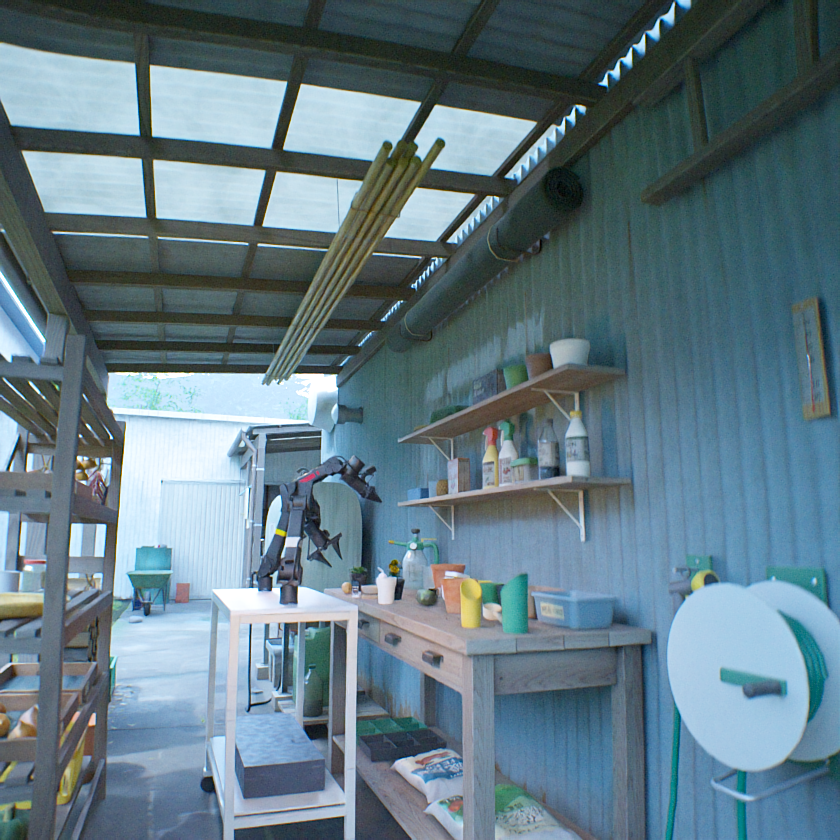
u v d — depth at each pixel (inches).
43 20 63.91
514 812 70.43
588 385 77.85
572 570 80.96
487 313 109.02
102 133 80.32
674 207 68.05
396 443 152.87
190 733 131.30
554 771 82.75
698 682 49.39
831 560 48.22
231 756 73.01
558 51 74.92
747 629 45.39
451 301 111.82
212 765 90.34
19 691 74.91
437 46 72.53
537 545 90.14
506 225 89.10
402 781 89.23
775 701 42.53
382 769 94.01
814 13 49.26
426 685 117.80
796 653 41.34
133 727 133.74
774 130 55.19
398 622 77.32
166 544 421.89
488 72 73.45
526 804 71.90
